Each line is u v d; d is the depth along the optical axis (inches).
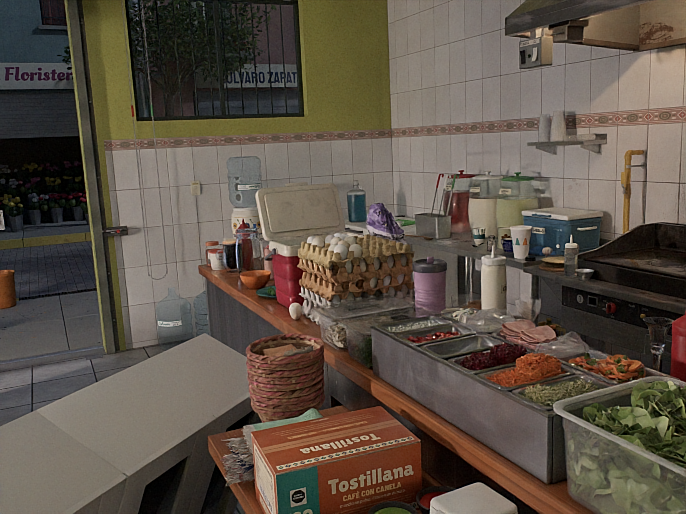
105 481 64.68
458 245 163.73
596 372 48.48
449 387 51.84
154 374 83.74
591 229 144.11
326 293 80.10
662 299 102.02
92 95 187.11
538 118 162.87
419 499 49.95
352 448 50.22
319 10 212.64
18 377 180.08
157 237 200.35
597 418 39.69
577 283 117.14
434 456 55.99
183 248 204.21
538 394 43.58
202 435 77.95
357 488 49.58
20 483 61.17
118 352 198.33
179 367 86.97
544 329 56.09
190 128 200.25
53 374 181.19
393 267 81.17
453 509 43.71
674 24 126.01
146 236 198.92
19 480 61.45
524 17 114.80
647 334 106.59
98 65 186.85
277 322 87.27
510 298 180.81
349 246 81.74
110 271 195.66
